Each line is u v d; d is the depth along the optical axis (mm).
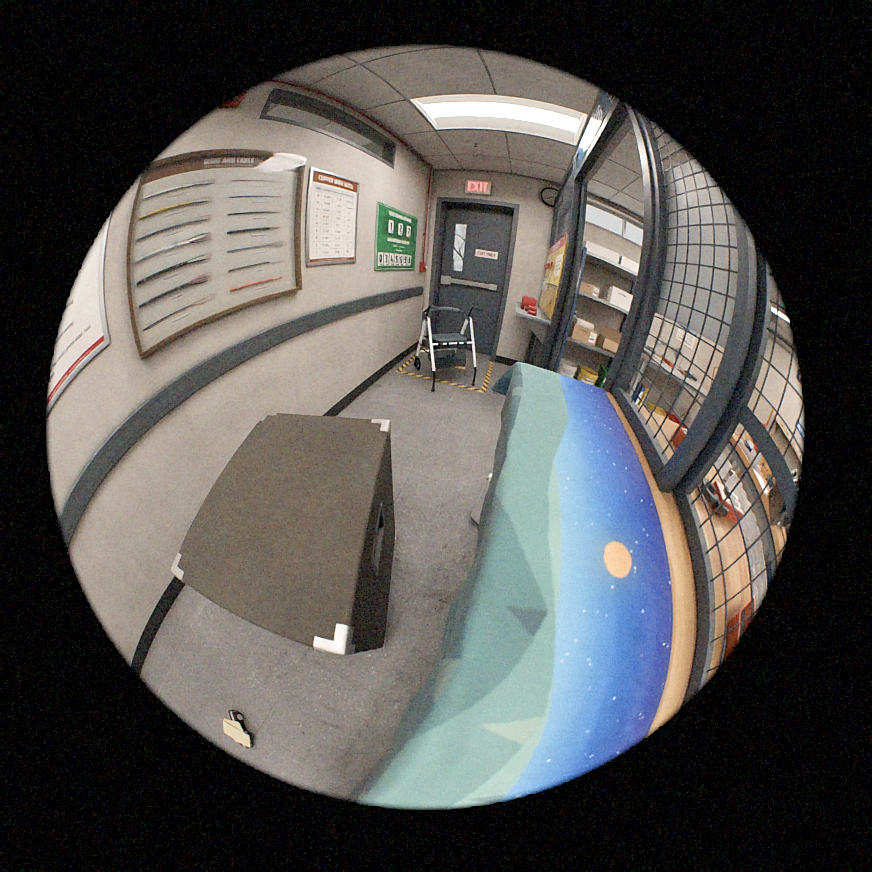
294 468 519
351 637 265
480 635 138
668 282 259
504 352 3008
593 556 190
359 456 573
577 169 635
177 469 657
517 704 81
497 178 1629
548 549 204
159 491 547
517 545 207
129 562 271
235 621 595
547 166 1092
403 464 1554
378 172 1124
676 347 1799
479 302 2920
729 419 128
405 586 937
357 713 403
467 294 2910
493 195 1806
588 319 2289
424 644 717
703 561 114
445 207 2213
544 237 1931
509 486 267
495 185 1705
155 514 509
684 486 220
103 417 232
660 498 245
